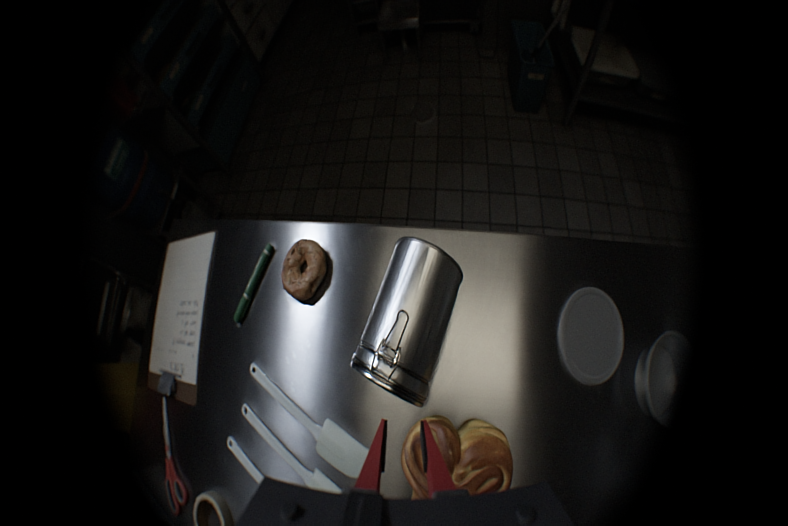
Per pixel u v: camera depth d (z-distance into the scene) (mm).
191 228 555
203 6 1498
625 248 332
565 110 1427
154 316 502
